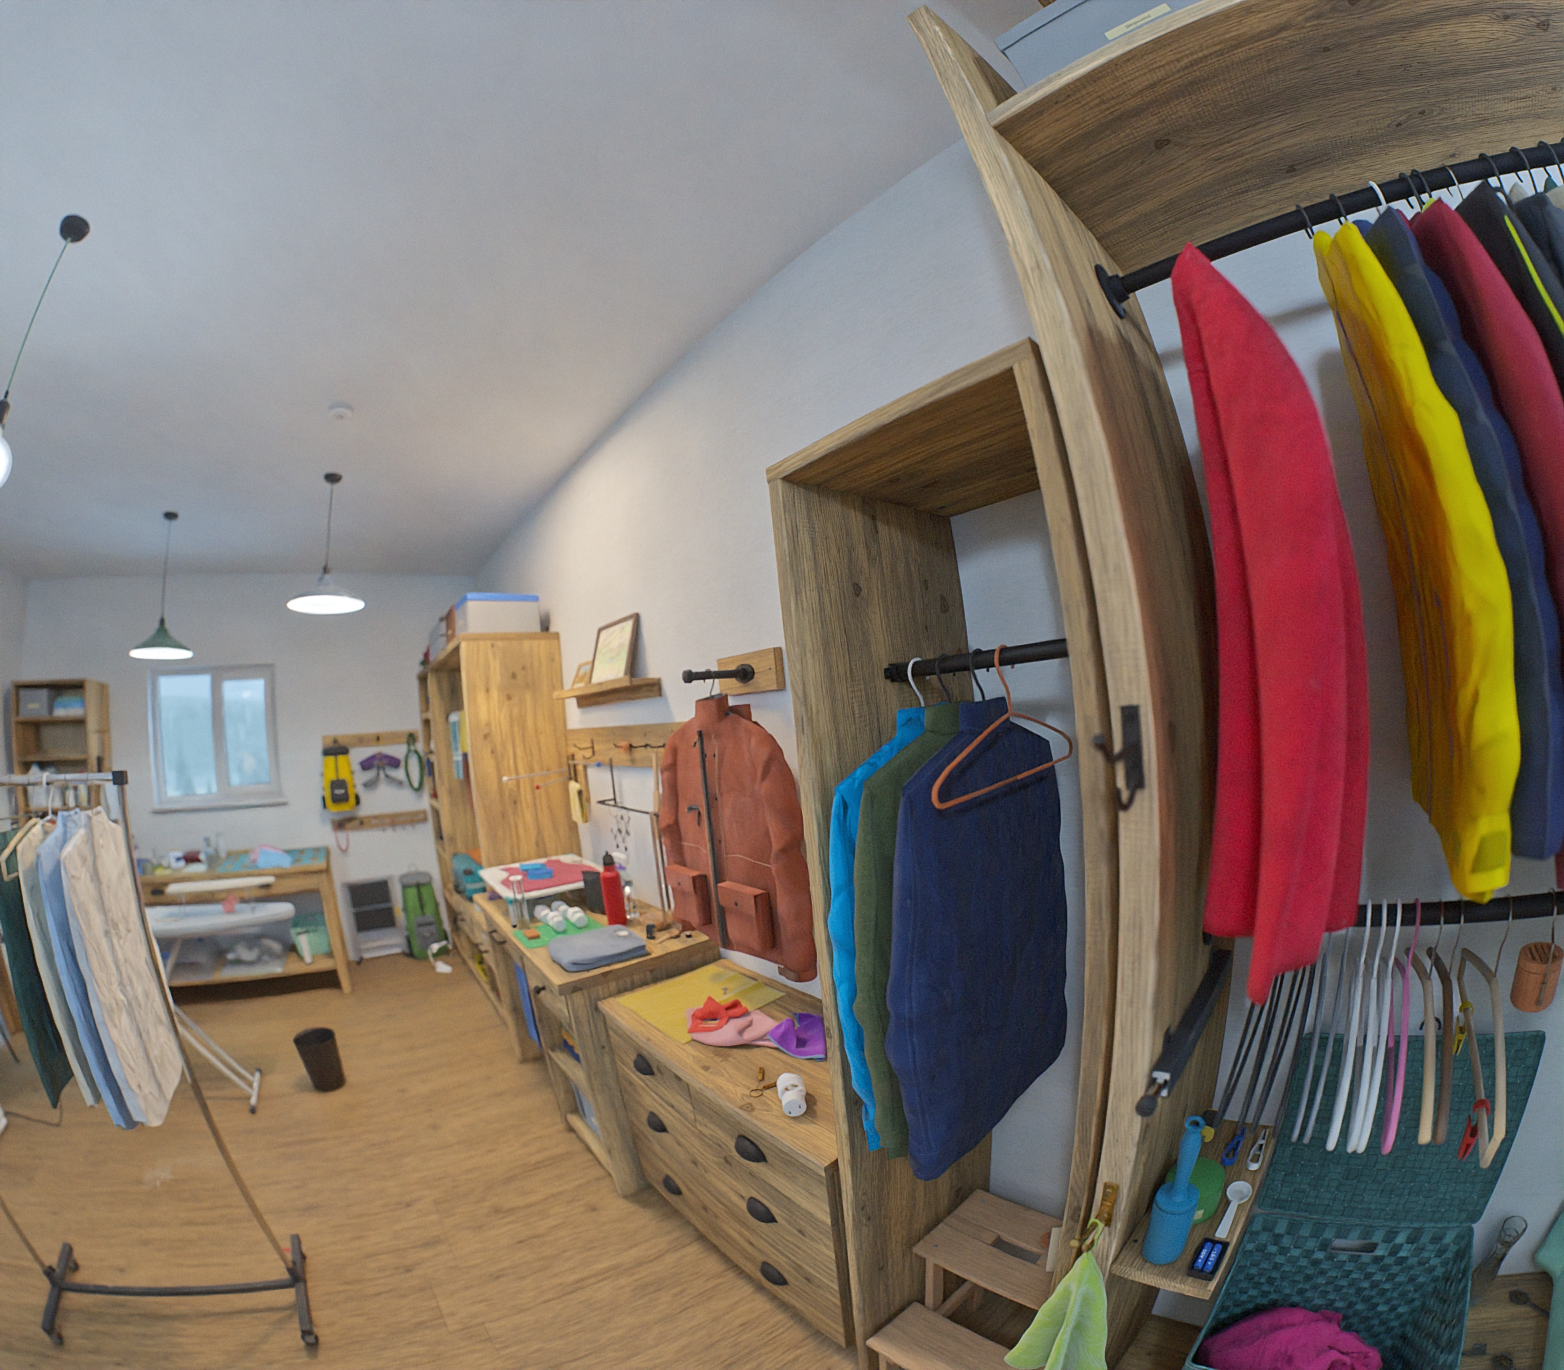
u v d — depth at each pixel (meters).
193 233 0.777
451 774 3.528
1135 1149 0.427
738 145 1.048
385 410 1.881
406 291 1.304
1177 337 0.784
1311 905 0.347
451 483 2.667
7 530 1.454
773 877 1.371
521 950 1.766
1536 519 0.228
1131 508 0.501
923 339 1.186
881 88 0.898
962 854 0.757
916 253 1.176
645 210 1.223
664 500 2.034
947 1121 0.680
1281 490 0.319
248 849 3.035
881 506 1.023
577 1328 0.872
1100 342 0.553
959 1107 0.700
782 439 1.552
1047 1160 0.947
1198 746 0.578
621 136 0.973
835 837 0.793
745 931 1.365
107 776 0.795
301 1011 2.489
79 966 0.556
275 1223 0.940
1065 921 0.958
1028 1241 0.785
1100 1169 0.451
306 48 0.498
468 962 3.323
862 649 0.943
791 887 1.295
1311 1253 0.410
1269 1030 0.519
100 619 2.469
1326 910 0.345
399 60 0.619
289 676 3.418
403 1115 1.758
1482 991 0.398
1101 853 0.523
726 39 0.756
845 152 1.089
